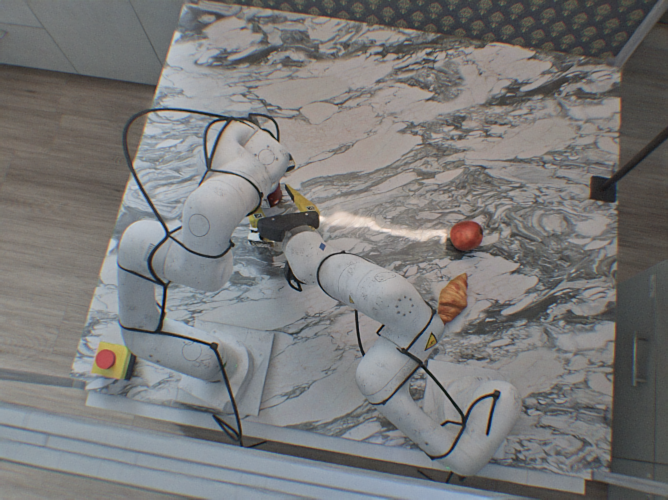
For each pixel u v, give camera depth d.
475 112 1.380
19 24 1.954
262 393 1.169
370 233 1.285
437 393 1.164
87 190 2.184
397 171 1.331
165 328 0.927
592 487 1.877
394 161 1.339
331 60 1.421
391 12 1.401
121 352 1.148
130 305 0.872
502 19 1.357
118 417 1.934
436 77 1.408
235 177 0.818
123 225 1.287
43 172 2.206
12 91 2.314
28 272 2.085
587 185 1.324
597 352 1.208
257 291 1.243
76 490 1.863
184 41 1.436
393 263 1.264
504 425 0.885
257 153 0.935
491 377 1.179
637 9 1.250
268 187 0.888
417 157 1.342
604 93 1.399
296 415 1.166
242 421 1.165
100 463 0.206
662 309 1.641
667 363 1.567
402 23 1.432
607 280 1.256
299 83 1.400
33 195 2.177
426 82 1.404
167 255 0.797
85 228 2.138
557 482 1.133
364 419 1.165
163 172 1.327
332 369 1.194
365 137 1.357
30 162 2.218
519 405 0.901
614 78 1.412
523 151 1.349
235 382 1.100
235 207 0.781
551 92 1.398
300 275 0.983
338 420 1.164
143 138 1.353
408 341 0.842
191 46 1.431
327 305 1.235
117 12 1.802
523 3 1.295
